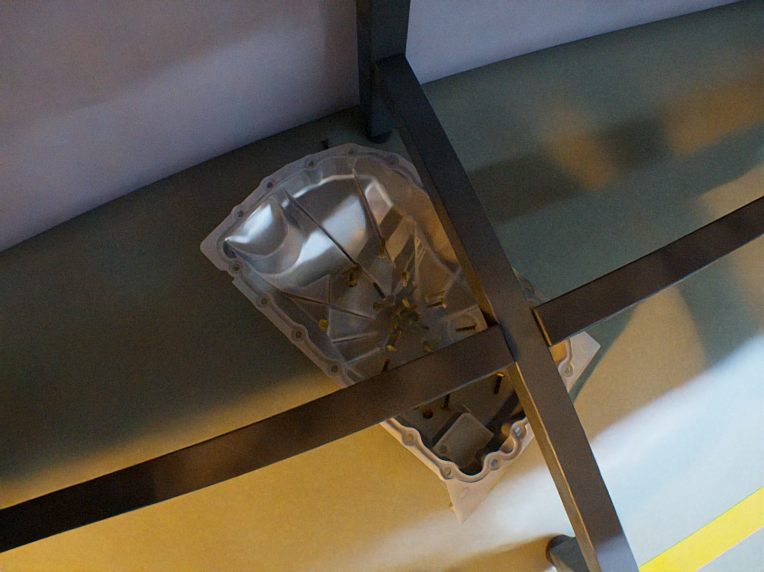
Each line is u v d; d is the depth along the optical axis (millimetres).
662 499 585
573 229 688
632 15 761
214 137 664
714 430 610
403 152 715
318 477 594
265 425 416
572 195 702
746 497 583
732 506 580
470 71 757
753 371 632
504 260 465
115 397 613
